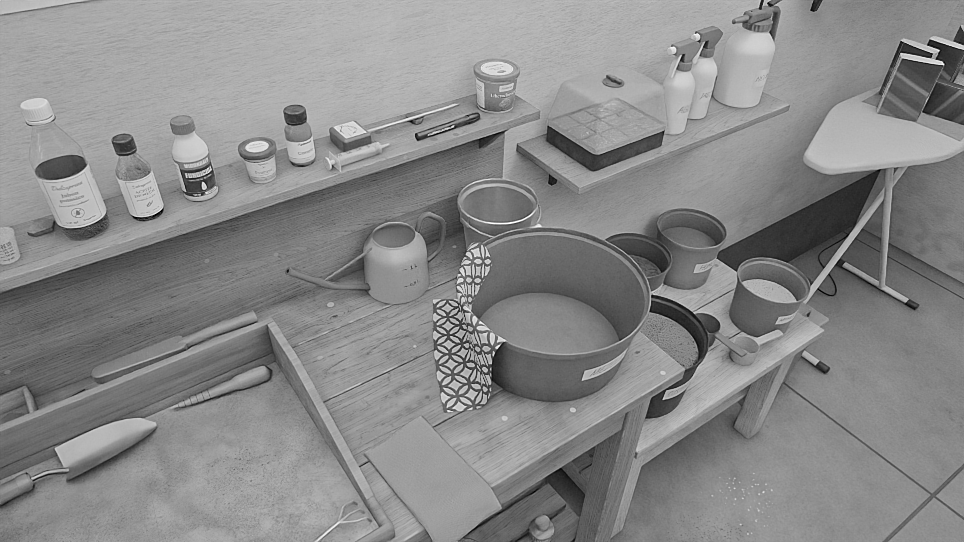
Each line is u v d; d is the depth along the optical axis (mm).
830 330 2611
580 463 1940
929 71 1952
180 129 1001
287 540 980
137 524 993
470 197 1456
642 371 1252
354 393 1196
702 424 2075
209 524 996
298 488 1045
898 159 1875
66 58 952
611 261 1303
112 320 1175
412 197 1422
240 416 1146
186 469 1065
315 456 1089
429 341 1297
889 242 3050
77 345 1162
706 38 1555
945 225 2826
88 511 1007
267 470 1068
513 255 1345
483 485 1054
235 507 1018
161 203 1039
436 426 1146
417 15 1235
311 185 1128
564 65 1518
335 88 1220
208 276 1239
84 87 985
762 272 1946
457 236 1552
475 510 1034
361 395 1193
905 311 2705
